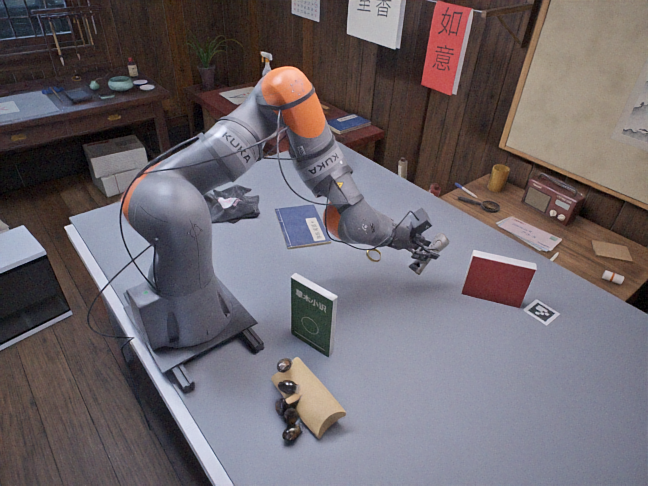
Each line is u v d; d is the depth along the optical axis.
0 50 3.024
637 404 1.175
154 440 1.944
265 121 1.186
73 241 1.624
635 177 1.763
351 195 1.210
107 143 3.454
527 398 1.176
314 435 1.073
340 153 1.228
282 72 1.102
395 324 1.362
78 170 3.699
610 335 1.361
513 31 1.975
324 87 3.123
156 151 4.042
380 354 1.270
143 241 1.635
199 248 1.067
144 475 1.828
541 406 1.159
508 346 1.312
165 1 3.480
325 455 1.035
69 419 2.006
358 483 0.989
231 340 1.290
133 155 3.411
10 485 1.780
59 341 2.344
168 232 1.007
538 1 1.842
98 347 2.323
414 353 1.278
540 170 2.109
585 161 1.887
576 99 1.828
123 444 1.926
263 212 1.813
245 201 1.847
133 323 1.279
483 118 2.242
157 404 2.080
